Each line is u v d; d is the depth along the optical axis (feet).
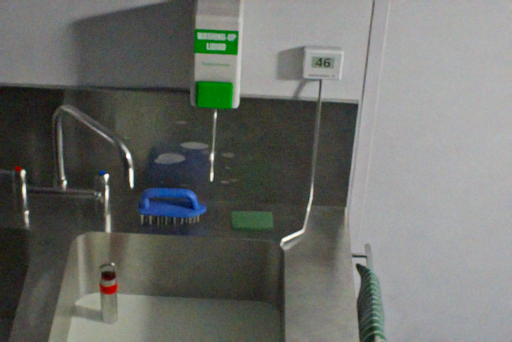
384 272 9.417
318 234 8.639
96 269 8.756
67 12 8.079
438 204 9.002
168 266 8.724
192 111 8.467
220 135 8.586
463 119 8.537
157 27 8.138
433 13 8.029
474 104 8.459
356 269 8.754
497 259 9.316
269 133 8.567
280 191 8.876
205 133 8.578
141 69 8.342
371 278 8.498
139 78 8.386
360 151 8.715
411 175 8.844
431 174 8.835
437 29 8.102
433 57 8.235
